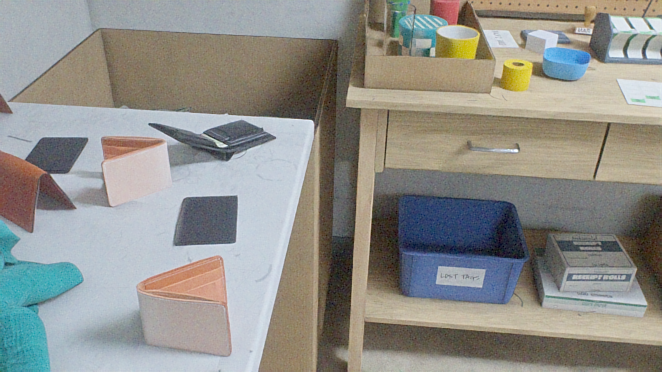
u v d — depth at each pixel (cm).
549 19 178.4
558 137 134.2
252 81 192.8
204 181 106.7
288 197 103.0
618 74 144.9
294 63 188.5
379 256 201.8
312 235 148.0
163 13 189.5
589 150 135.2
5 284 73.7
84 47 179.0
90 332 77.1
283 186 105.8
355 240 153.7
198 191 104.0
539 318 179.5
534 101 131.6
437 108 130.1
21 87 158.0
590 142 134.2
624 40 149.7
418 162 140.7
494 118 133.3
